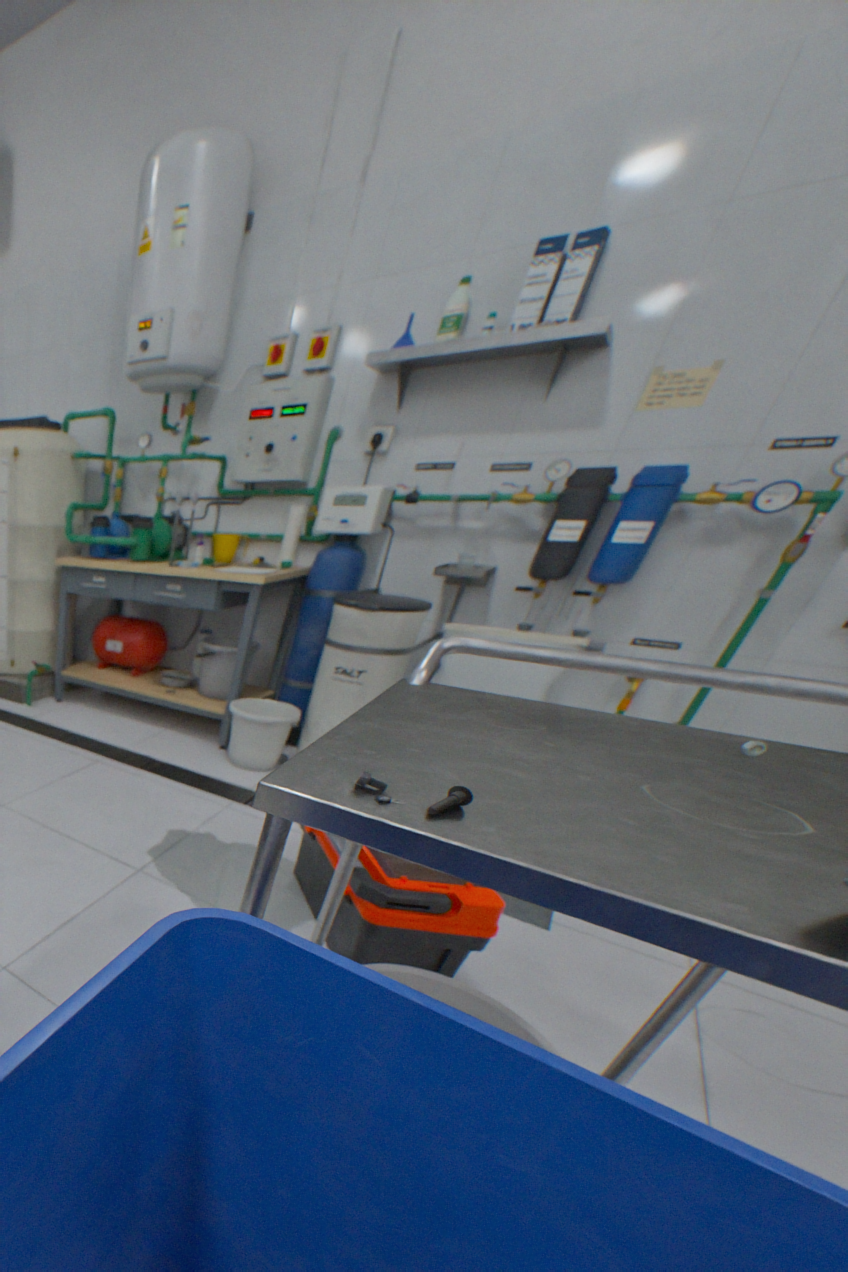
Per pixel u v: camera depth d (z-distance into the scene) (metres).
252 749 2.399
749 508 1.734
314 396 2.291
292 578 2.507
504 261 1.902
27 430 2.825
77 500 3.023
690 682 0.691
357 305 2.195
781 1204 0.298
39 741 2.752
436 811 0.468
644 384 1.790
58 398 3.203
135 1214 0.649
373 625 2.020
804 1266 0.299
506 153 1.823
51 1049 0.376
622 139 1.667
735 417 1.696
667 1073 1.154
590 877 0.393
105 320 2.876
